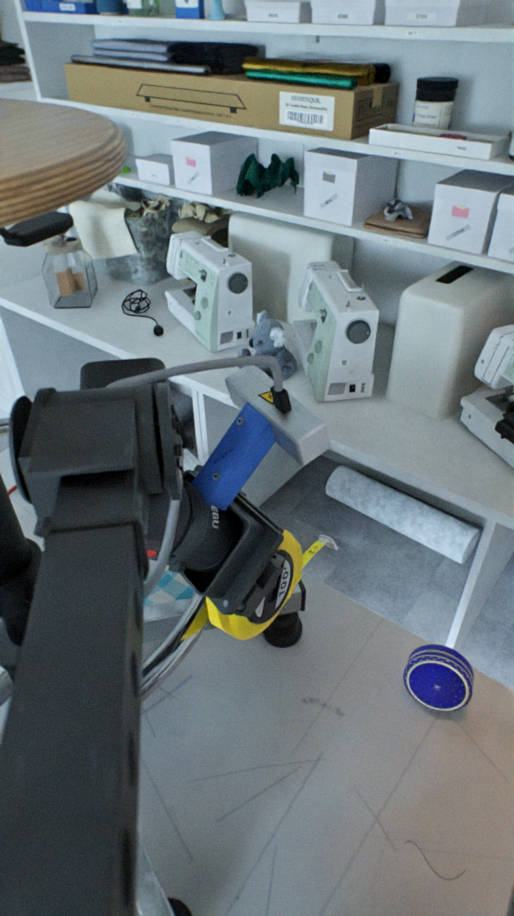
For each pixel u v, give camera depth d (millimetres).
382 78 1607
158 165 2019
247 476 406
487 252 1515
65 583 200
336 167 1618
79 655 176
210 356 1911
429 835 599
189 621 483
